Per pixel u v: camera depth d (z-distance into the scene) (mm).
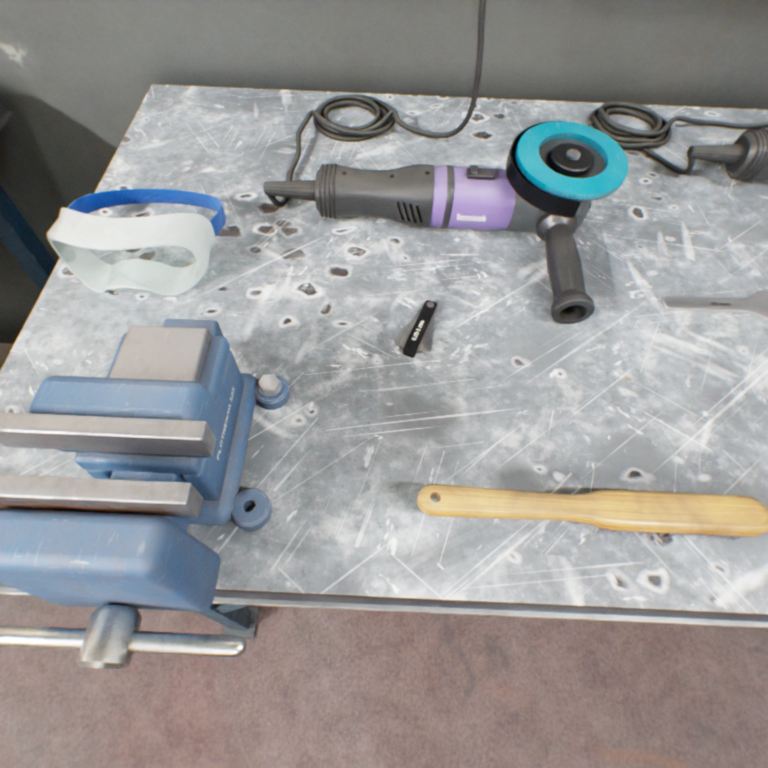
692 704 1069
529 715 1053
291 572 381
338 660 1100
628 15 670
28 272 966
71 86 779
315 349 493
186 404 300
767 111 741
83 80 771
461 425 451
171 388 305
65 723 1029
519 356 493
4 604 1146
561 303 486
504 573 383
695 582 383
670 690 1082
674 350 501
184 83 769
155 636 307
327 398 463
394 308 523
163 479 343
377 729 1034
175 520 346
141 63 746
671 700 1072
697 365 492
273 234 579
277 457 431
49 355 482
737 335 513
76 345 489
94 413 296
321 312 518
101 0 679
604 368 487
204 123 695
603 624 1149
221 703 1053
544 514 372
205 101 725
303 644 1115
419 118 712
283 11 682
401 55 723
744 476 430
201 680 1074
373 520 403
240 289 533
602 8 665
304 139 680
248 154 659
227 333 501
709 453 441
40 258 949
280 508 407
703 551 395
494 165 657
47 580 267
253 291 531
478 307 526
